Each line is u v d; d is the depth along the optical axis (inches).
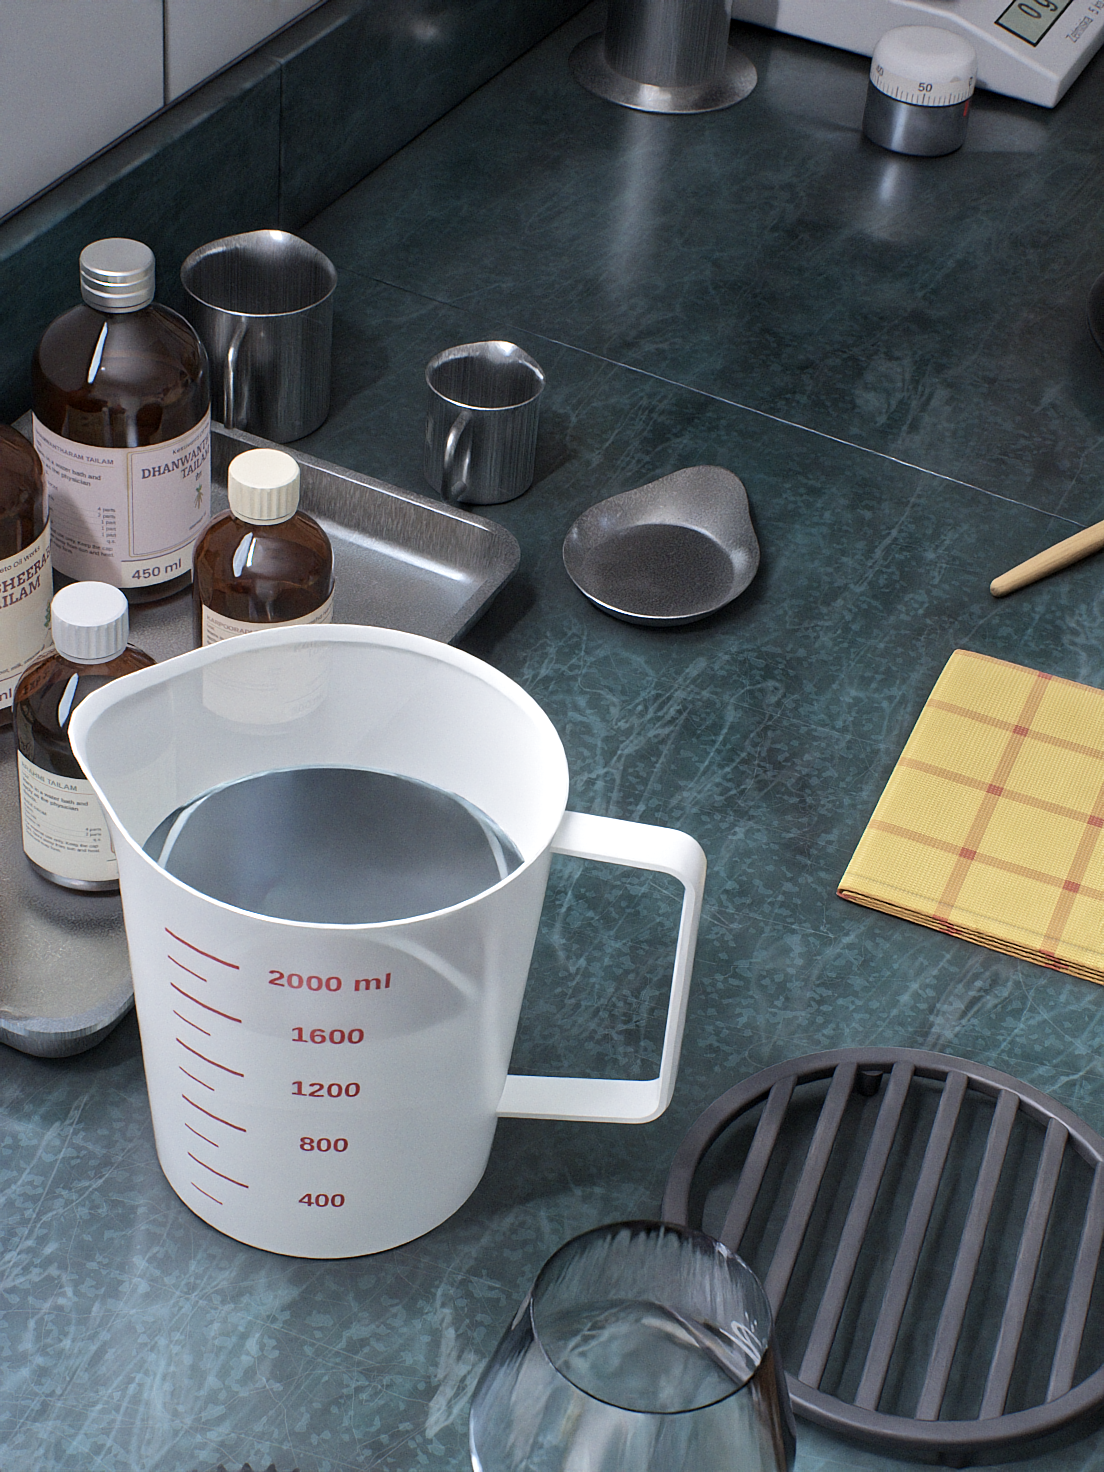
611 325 57.35
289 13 56.99
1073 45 66.94
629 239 60.14
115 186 51.89
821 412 55.45
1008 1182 40.14
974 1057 42.02
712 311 58.10
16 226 50.14
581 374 55.82
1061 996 43.19
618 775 46.40
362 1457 35.63
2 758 45.42
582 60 66.21
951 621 50.45
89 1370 36.33
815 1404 35.98
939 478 53.99
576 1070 41.17
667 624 49.36
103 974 41.83
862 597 50.79
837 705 48.31
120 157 52.38
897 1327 37.09
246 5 55.29
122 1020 41.20
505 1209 39.01
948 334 58.17
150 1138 39.48
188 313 51.92
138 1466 35.25
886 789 46.23
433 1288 37.83
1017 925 43.90
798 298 58.80
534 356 56.20
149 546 47.73
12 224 50.18
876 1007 42.68
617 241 60.03
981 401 56.26
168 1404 36.02
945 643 49.93
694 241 60.30
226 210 56.09
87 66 50.89
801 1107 40.96
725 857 45.05
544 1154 39.85
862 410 55.63
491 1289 37.90
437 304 57.44
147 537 47.59
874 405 55.81
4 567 43.68
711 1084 41.17
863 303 58.86
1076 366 57.60
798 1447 36.29
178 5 52.97
